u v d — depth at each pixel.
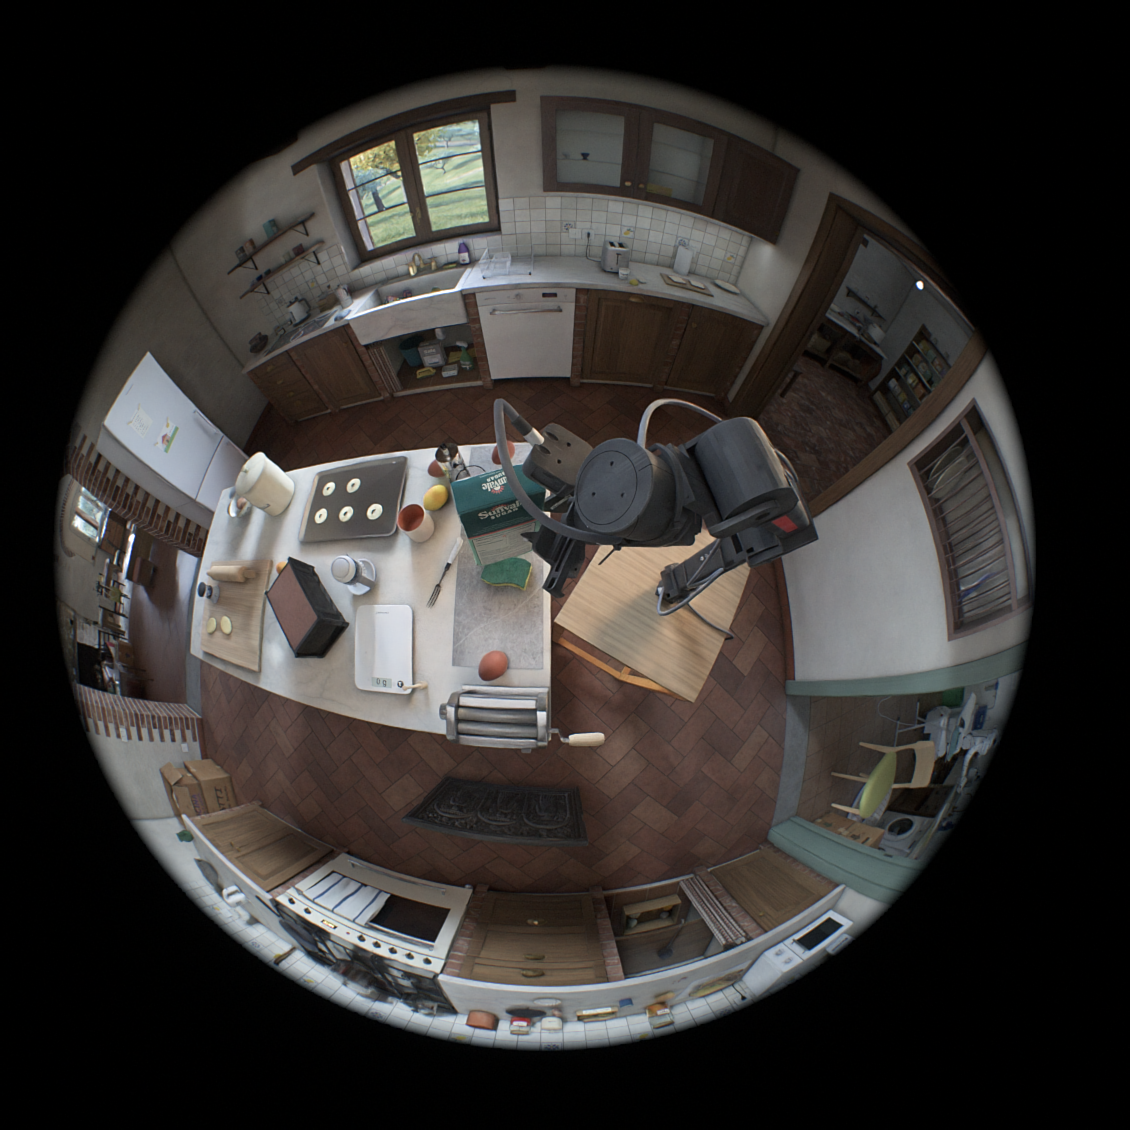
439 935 0.541
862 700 1.292
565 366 1.939
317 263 1.079
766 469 0.162
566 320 1.562
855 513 0.948
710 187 0.574
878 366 1.997
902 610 0.635
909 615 0.589
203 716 1.271
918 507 0.540
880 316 1.319
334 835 1.113
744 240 1.002
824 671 1.108
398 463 0.863
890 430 2.168
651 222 1.099
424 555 0.768
